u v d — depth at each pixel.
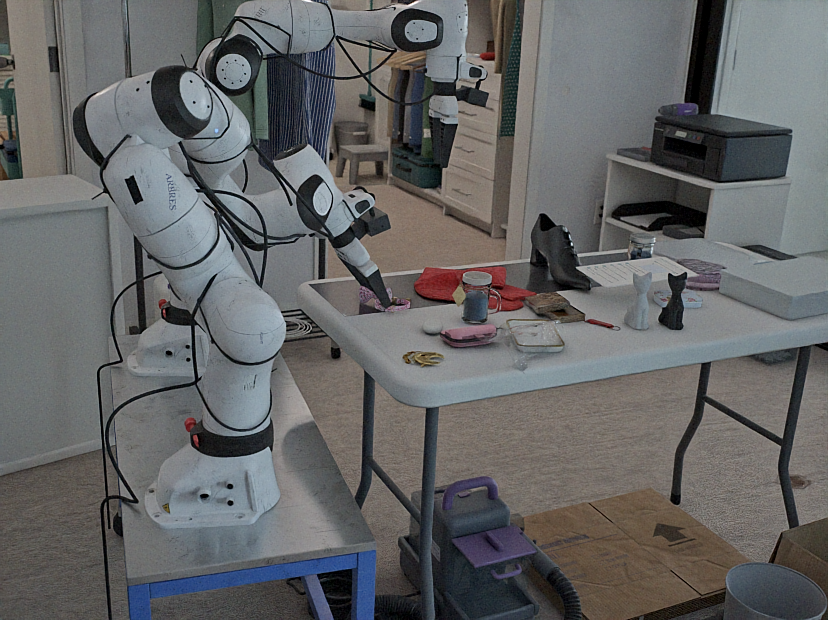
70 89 3.322
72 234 2.663
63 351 2.746
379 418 3.163
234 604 2.216
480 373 1.663
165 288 3.402
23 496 2.620
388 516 2.599
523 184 4.335
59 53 3.325
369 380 2.077
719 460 2.982
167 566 1.433
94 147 1.397
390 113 6.308
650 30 4.356
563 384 1.730
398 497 1.991
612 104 4.392
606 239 4.397
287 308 3.965
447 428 3.114
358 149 6.578
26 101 3.966
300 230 1.715
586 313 1.983
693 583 2.287
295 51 1.985
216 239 1.418
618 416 3.252
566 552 2.389
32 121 3.890
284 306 3.959
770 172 3.843
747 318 1.995
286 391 2.038
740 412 3.323
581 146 4.389
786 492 2.305
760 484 2.849
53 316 2.697
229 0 3.121
